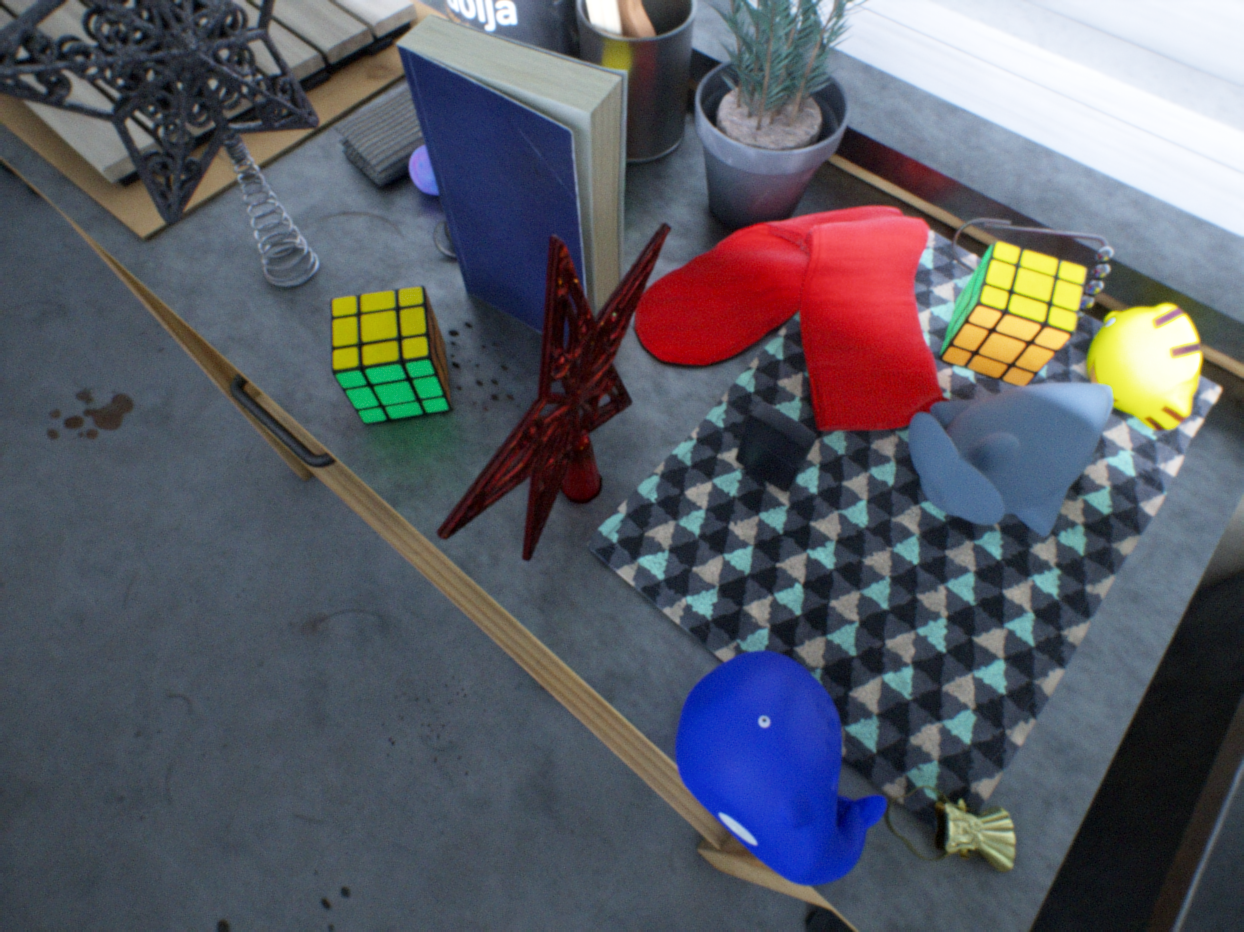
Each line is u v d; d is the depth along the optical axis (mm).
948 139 504
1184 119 428
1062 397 389
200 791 1120
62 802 1112
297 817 1103
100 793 1118
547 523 420
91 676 1202
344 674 1205
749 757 289
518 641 966
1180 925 387
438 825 1098
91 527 1330
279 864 1073
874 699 369
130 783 1125
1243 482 436
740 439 442
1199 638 579
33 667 1209
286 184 554
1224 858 402
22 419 1441
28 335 1541
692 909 1049
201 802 1112
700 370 473
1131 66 444
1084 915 475
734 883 1064
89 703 1181
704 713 311
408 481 432
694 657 383
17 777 1128
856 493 426
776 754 289
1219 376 473
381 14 614
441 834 1093
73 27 601
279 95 430
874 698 369
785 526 415
